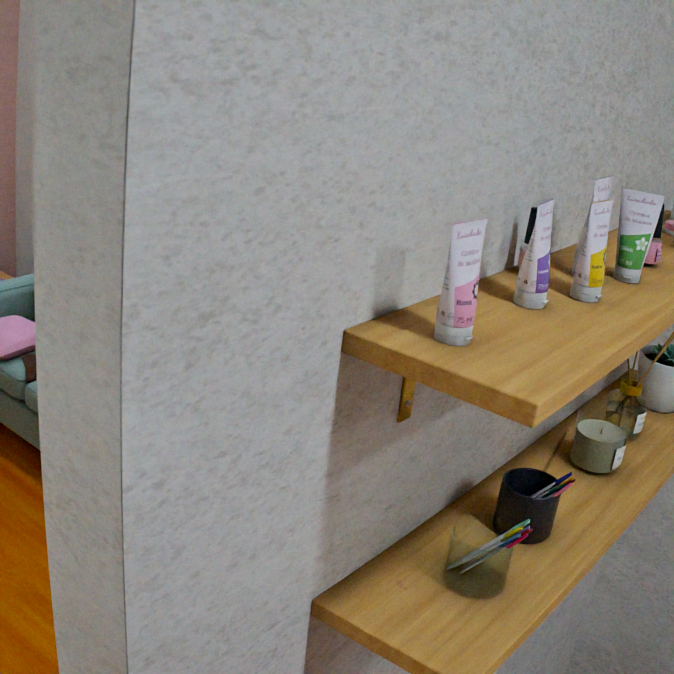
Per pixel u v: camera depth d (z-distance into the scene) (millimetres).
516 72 863
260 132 600
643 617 1845
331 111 653
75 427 618
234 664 788
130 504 611
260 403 696
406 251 799
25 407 3228
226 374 652
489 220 912
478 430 1061
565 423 1301
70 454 632
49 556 697
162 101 522
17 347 3283
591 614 1932
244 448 698
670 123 1320
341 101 658
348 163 690
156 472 623
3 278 3855
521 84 879
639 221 963
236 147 586
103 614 663
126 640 653
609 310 880
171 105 529
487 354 735
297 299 693
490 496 1086
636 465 1193
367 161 709
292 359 712
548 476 1020
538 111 928
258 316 661
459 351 735
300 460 768
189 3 512
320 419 773
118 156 518
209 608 728
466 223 716
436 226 828
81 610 685
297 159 640
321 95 638
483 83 817
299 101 621
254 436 704
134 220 535
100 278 556
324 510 828
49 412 637
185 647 717
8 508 3079
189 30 520
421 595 887
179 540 668
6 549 2850
